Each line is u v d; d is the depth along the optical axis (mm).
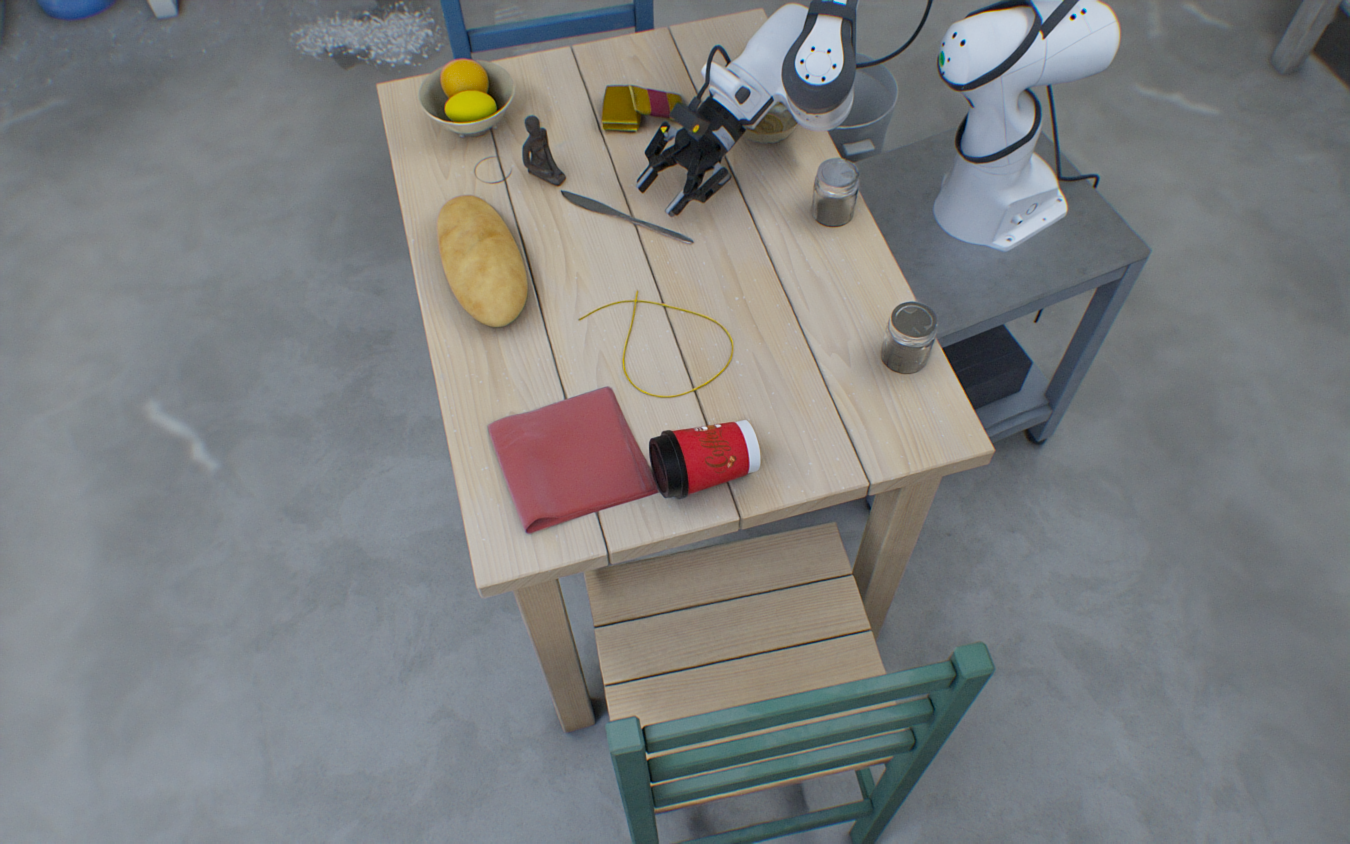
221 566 2115
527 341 1464
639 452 1362
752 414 1394
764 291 1505
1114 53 1484
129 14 3064
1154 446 2231
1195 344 2372
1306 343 2369
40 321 2458
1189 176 2651
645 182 1577
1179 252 2518
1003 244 1736
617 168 1641
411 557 2119
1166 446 2231
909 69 2883
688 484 1272
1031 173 1688
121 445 2272
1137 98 2807
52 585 2099
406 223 1586
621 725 1045
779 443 1369
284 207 2642
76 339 2428
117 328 2444
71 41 3002
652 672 1518
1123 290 1812
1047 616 2032
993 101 1513
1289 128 2738
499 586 1281
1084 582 2068
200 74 2917
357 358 2387
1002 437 2118
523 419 1385
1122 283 1788
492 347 1459
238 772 1897
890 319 1376
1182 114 2772
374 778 1887
